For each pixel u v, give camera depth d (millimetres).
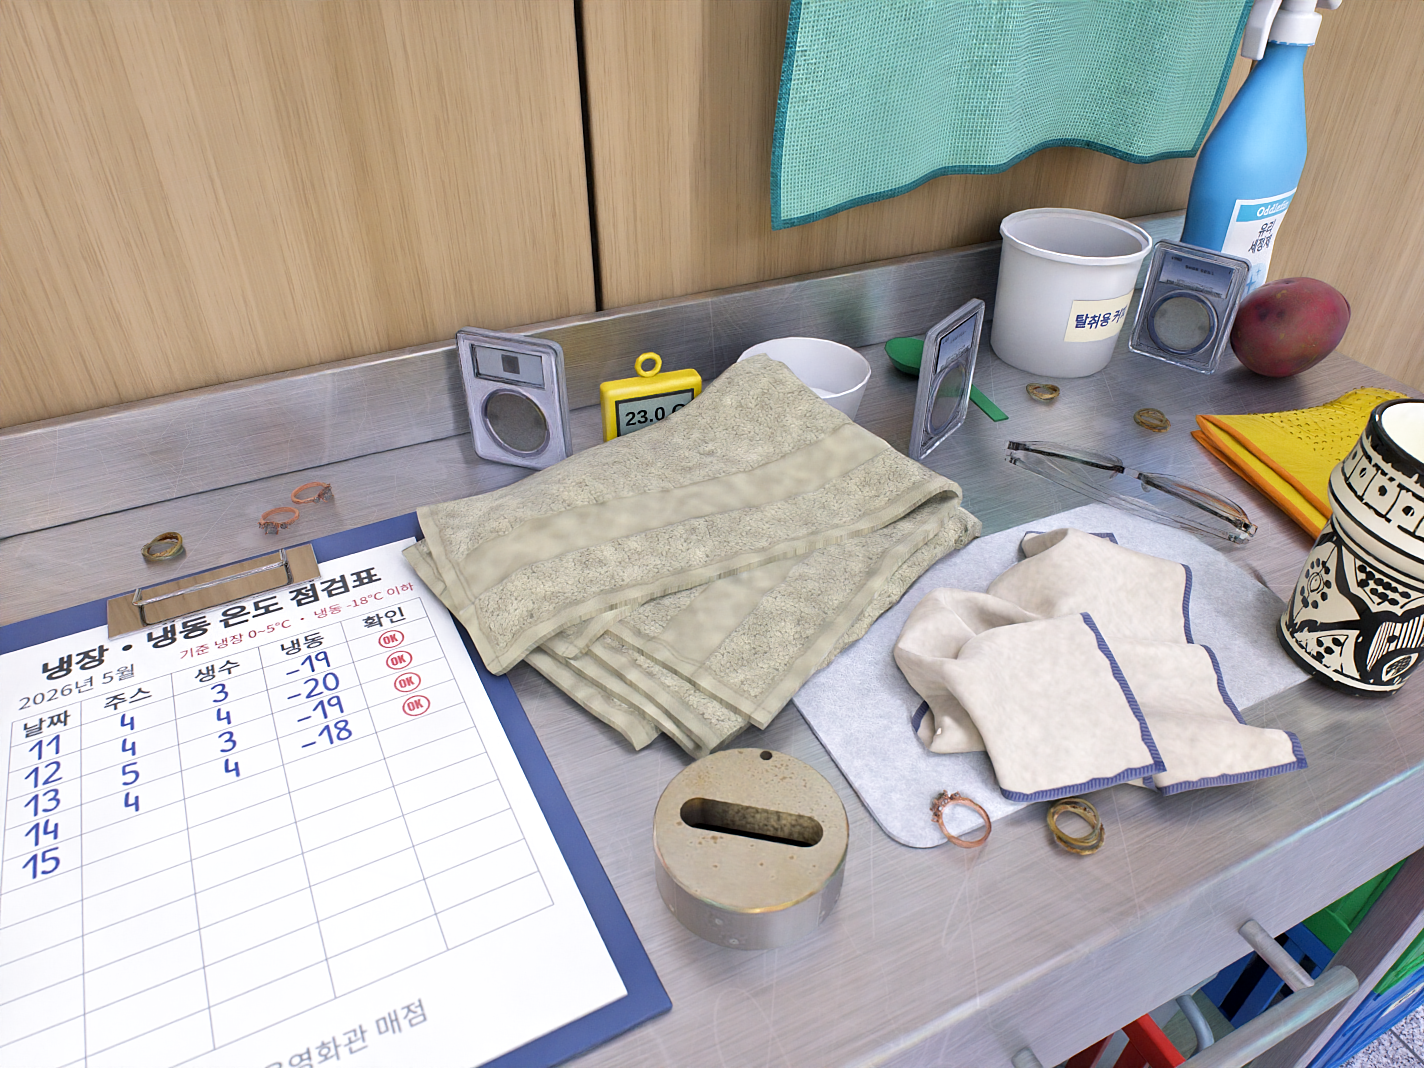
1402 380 1090
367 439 573
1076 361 650
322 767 383
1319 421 597
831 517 485
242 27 442
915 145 524
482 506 490
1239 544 510
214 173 472
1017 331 655
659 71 539
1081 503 540
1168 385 655
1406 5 760
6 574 487
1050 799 368
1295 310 615
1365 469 377
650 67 535
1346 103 793
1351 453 393
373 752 389
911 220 670
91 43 420
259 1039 295
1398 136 847
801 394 533
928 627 412
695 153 575
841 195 527
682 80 547
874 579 449
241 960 316
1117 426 609
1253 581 480
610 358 614
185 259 487
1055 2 530
